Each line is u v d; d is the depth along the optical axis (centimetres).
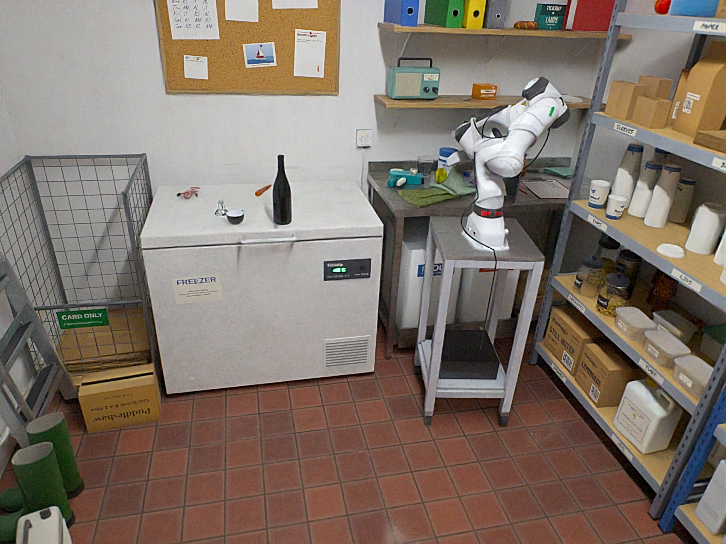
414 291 270.3
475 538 193.2
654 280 235.5
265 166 276.8
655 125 195.5
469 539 192.8
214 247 218.9
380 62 264.6
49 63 233.8
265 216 233.6
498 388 235.5
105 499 201.0
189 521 194.3
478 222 209.2
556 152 310.8
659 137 187.9
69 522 188.7
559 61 284.8
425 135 288.0
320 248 229.8
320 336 252.2
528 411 254.2
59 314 226.3
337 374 265.6
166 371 242.5
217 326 237.1
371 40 258.7
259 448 226.5
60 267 278.4
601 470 224.0
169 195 251.6
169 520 194.3
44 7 223.8
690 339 215.4
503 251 206.0
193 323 233.7
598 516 203.8
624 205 217.6
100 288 288.8
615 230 213.4
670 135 187.1
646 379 210.6
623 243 209.4
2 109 233.9
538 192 269.5
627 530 198.9
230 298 231.8
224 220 227.6
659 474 203.1
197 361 243.6
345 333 254.6
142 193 245.9
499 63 278.1
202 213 233.5
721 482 175.3
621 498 211.7
